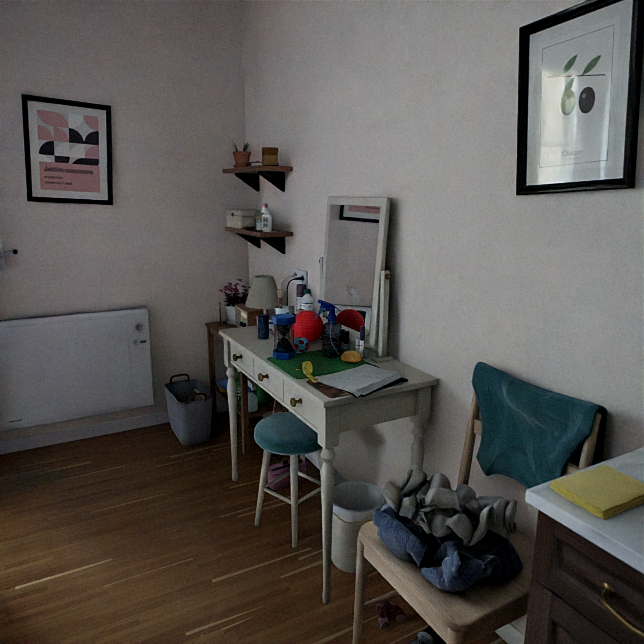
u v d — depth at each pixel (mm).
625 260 1234
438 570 1273
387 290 1971
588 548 883
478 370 1575
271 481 2272
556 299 1407
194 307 3221
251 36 2940
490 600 1230
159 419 3245
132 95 2829
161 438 3061
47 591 1883
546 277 1427
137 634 1703
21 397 2777
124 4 2728
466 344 1718
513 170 1485
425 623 1757
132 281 3018
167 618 1768
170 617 1773
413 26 1783
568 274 1368
